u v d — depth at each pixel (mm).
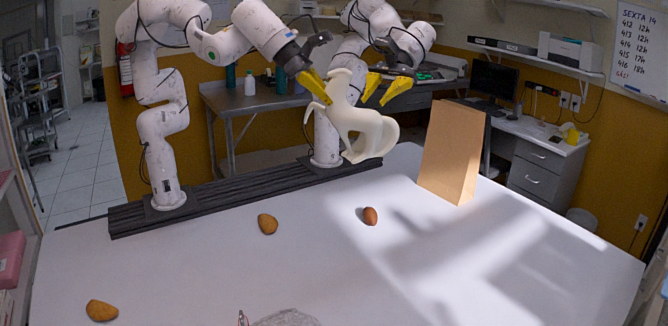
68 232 883
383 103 730
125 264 802
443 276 845
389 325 700
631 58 1563
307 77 631
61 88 4960
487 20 2512
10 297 645
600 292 727
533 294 760
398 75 755
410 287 811
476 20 2605
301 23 2415
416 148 1640
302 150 2584
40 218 2078
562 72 2076
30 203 1676
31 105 3994
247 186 1174
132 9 671
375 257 916
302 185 1240
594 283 764
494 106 2489
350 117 687
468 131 1082
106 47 1709
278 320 697
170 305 701
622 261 832
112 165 3062
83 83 5525
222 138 2435
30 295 960
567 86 2070
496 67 2391
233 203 1106
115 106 1893
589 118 1972
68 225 922
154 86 862
